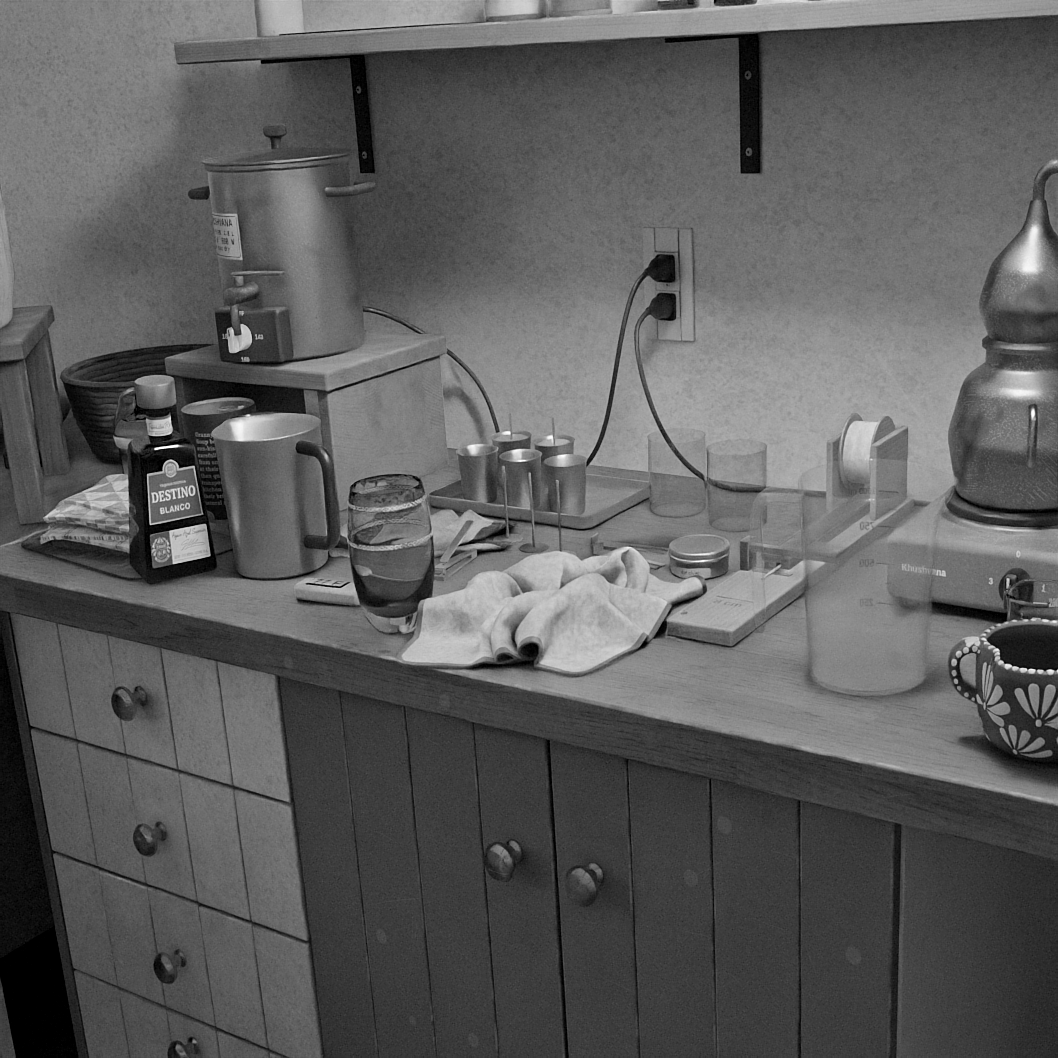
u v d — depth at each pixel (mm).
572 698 1274
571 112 1818
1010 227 1575
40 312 1953
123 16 2171
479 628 1374
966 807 1100
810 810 1223
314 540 1581
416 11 1896
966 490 1416
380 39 1683
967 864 1358
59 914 1883
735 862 1280
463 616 1401
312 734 1526
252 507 1566
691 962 1340
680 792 1291
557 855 1391
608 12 1753
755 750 1186
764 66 1669
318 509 1604
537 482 1759
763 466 1817
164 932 1770
